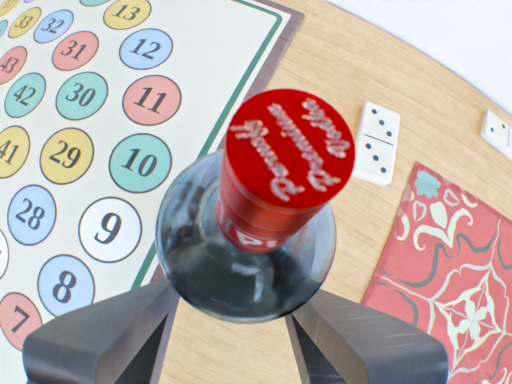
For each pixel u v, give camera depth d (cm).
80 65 20.7
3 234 17.1
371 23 25.8
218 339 17.9
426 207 21.4
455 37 22.6
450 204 21.7
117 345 7.6
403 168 22.1
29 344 6.3
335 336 8.5
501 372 18.7
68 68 20.5
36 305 16.3
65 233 17.7
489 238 21.4
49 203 18.0
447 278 20.3
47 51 20.7
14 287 16.4
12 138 18.7
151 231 18.4
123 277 17.5
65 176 18.6
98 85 20.4
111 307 9.5
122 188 18.8
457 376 18.5
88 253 17.6
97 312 8.9
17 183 18.0
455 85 24.9
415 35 24.7
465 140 23.5
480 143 23.7
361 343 7.7
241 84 21.5
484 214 21.9
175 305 13.4
